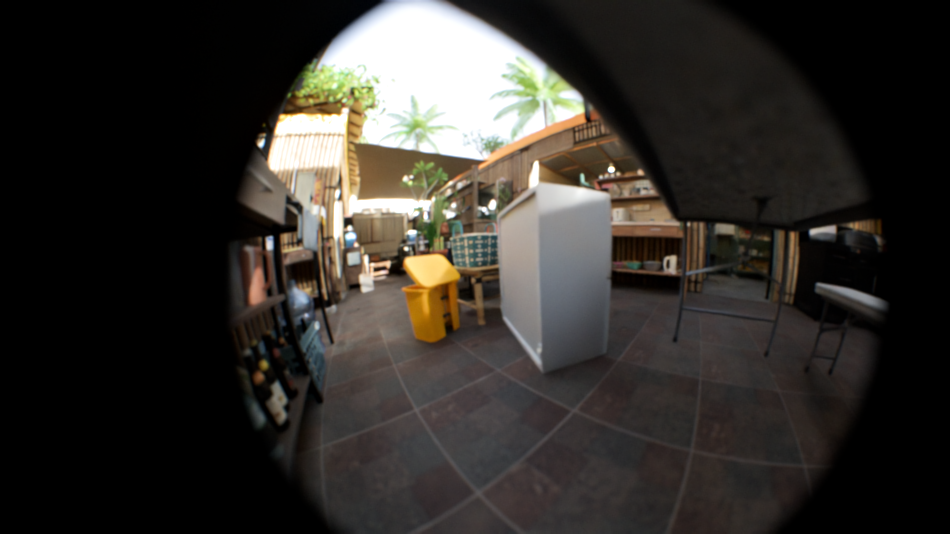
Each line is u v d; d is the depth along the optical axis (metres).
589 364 0.888
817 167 0.125
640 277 2.593
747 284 2.689
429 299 1.015
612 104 0.171
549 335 0.809
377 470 0.257
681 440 0.411
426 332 1.042
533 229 0.798
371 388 0.566
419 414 0.512
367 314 1.459
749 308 1.453
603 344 0.960
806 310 1.010
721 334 1.034
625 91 0.161
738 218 0.736
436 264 1.160
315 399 0.368
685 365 0.789
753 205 0.487
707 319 1.312
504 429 0.514
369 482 0.212
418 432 0.436
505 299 1.401
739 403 0.471
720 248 3.797
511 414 0.581
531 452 0.435
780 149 0.152
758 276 3.261
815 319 0.866
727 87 0.096
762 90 0.072
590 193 0.782
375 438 0.353
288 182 0.848
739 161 0.244
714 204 0.599
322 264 1.296
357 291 2.585
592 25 0.072
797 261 1.235
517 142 3.505
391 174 3.126
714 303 1.707
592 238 0.823
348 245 2.551
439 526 0.182
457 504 0.249
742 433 0.349
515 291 1.133
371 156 2.183
